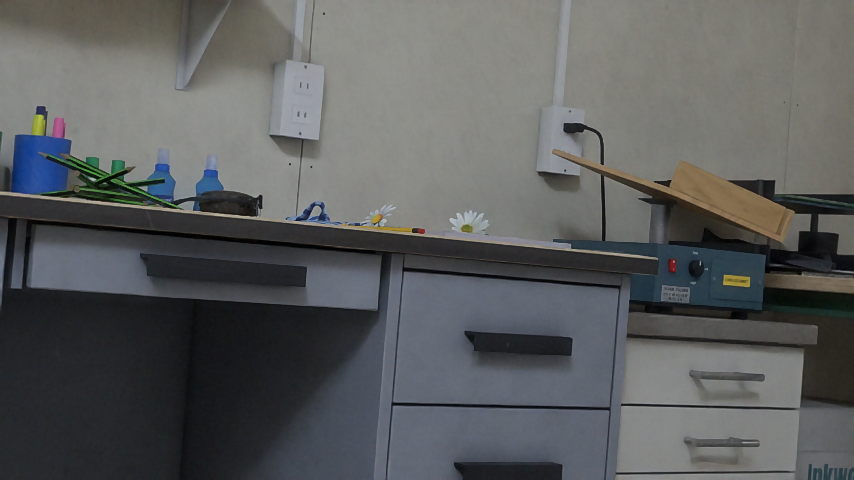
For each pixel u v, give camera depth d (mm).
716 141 3043
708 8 3020
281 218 2479
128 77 2320
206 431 2262
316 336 2034
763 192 2667
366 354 1933
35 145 2134
